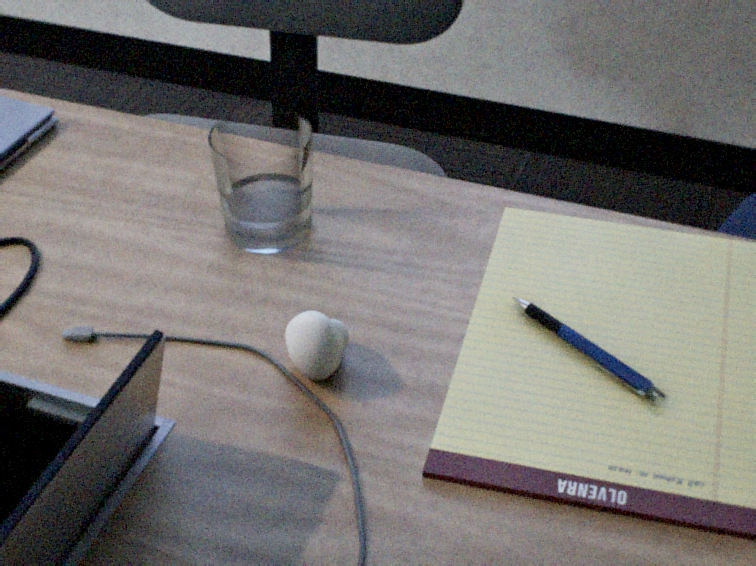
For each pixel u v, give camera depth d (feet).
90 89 8.558
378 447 2.543
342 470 2.495
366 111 8.099
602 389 2.643
